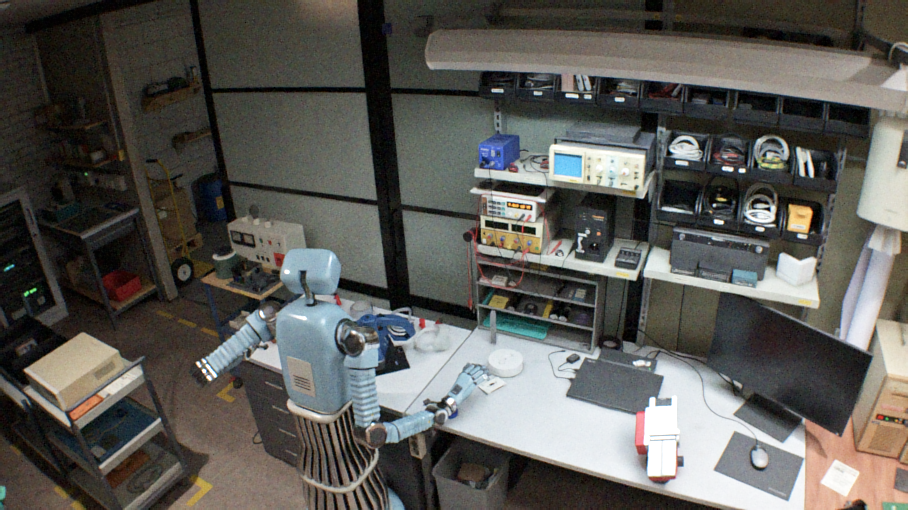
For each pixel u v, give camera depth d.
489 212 2.273
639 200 2.327
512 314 2.771
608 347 2.505
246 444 3.095
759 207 1.982
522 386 2.358
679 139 2.045
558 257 2.237
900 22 1.596
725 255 1.961
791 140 1.971
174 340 4.067
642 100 1.886
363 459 2.143
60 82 4.116
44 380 2.255
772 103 1.837
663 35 1.440
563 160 1.992
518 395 2.309
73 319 4.389
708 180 2.199
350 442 2.085
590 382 2.302
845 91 1.169
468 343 2.652
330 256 1.873
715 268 1.940
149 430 2.526
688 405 2.169
